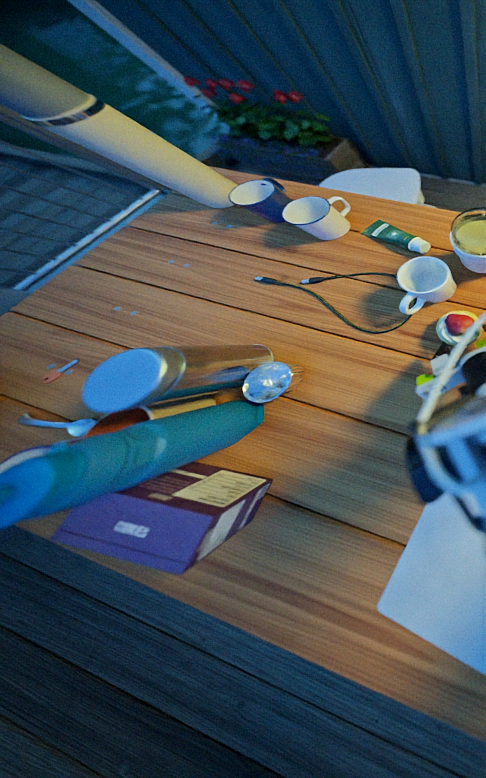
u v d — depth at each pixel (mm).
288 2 855
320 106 1283
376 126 1324
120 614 736
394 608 266
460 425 135
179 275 468
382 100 1140
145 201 1391
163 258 487
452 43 855
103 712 653
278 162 1368
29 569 784
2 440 344
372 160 1632
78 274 471
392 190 1011
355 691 665
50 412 365
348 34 895
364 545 290
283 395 369
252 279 462
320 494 312
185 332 415
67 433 347
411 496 311
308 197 459
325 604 268
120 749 627
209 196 508
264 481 313
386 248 492
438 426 153
